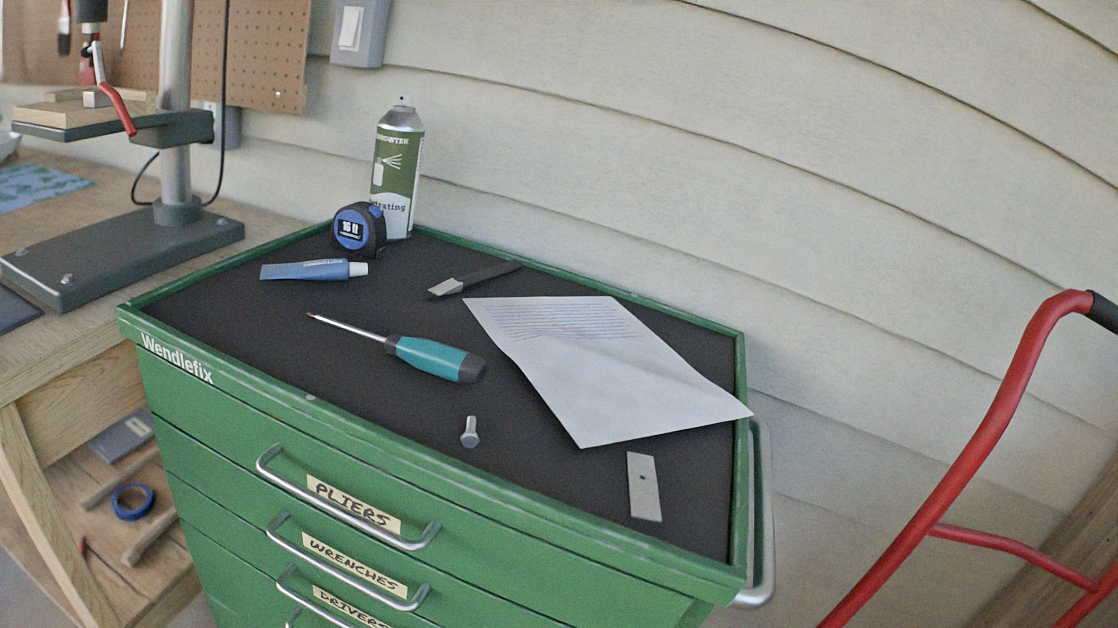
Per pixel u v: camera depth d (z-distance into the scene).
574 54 0.660
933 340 0.642
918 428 0.704
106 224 0.687
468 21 0.685
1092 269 0.502
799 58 0.566
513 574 0.414
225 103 0.773
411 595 0.483
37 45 0.926
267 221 0.873
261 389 0.422
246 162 0.932
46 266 0.550
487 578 0.428
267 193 0.942
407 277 0.657
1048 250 0.523
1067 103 0.437
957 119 0.518
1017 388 0.386
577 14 0.636
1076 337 0.550
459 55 0.709
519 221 0.805
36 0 0.866
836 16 0.519
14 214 0.735
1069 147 0.456
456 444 0.415
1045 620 0.602
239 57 0.766
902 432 0.716
